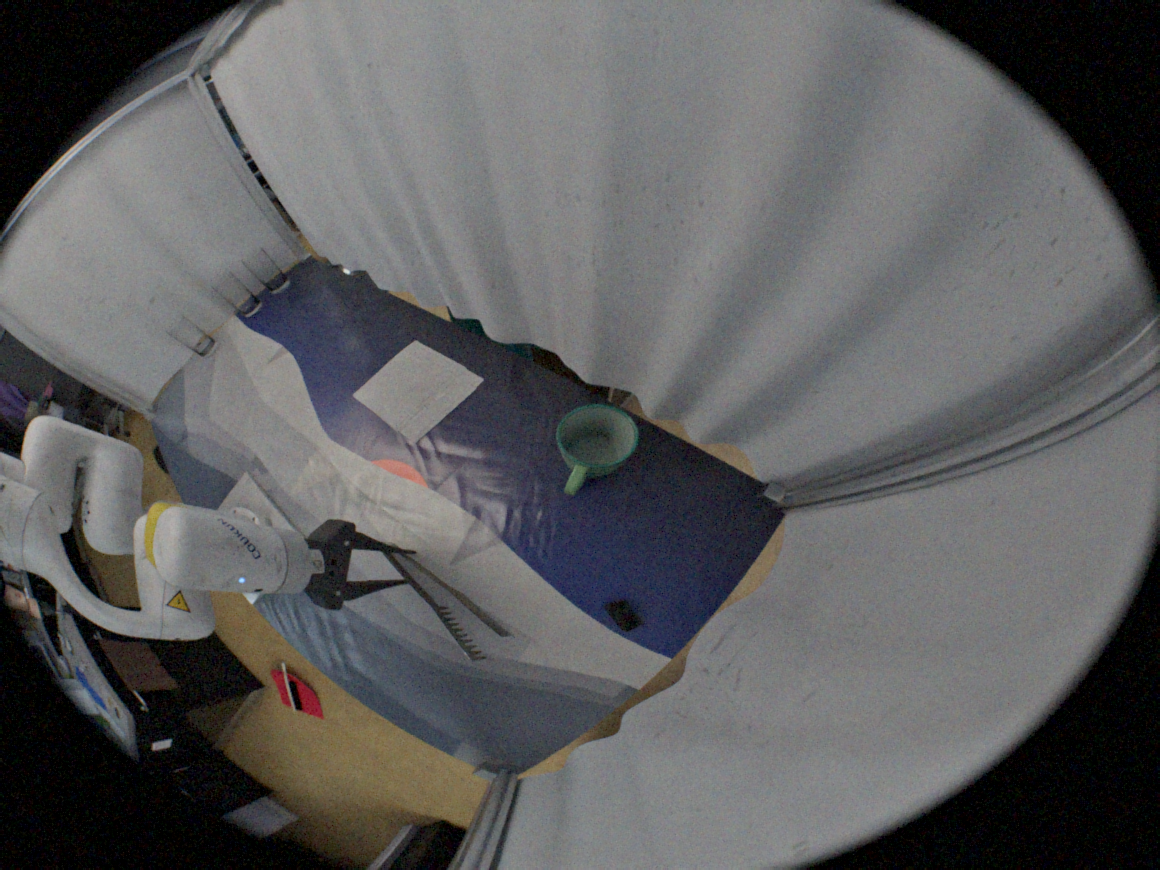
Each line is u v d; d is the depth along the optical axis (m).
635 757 0.215
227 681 0.666
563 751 0.790
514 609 0.415
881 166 0.097
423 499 0.484
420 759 0.728
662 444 0.515
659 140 0.161
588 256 0.299
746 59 0.075
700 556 0.441
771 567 1.122
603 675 0.368
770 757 0.116
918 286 0.147
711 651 0.329
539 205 0.287
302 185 0.439
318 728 0.746
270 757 0.533
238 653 0.888
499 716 0.334
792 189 0.141
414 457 0.513
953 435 0.183
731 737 0.177
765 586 0.404
